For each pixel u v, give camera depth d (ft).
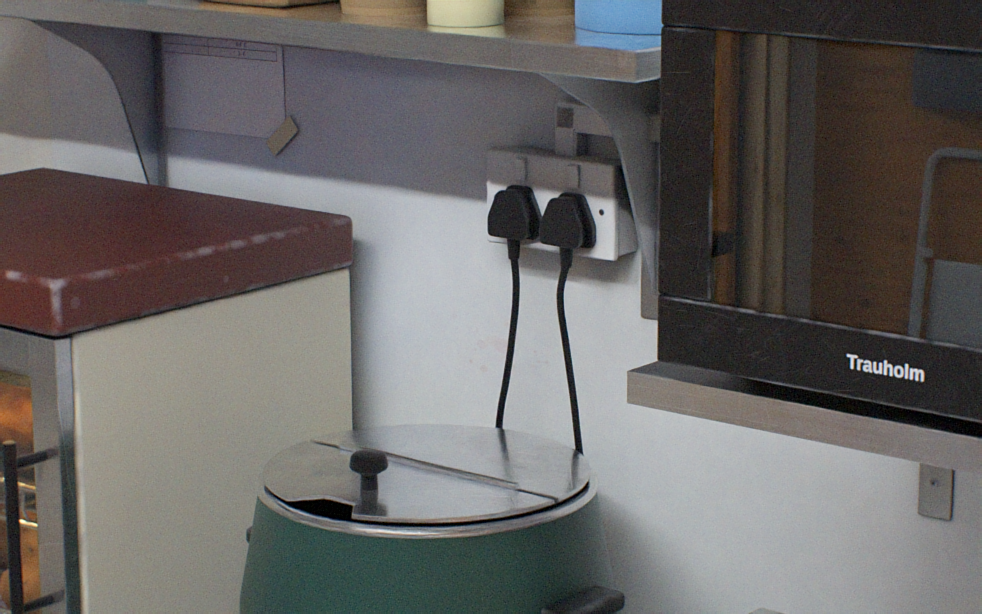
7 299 7.102
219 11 7.203
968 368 5.179
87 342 7.109
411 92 7.834
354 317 8.162
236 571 7.721
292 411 7.818
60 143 8.937
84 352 7.106
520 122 7.576
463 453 7.261
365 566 6.693
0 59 9.087
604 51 6.345
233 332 7.564
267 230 7.651
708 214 5.529
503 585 6.716
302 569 6.792
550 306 7.627
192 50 8.420
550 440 7.390
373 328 8.116
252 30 7.125
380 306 8.079
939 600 6.924
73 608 7.221
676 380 5.724
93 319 7.088
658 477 7.477
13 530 7.068
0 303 7.125
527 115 7.554
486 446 7.331
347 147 8.049
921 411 5.453
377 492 6.894
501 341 7.777
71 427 7.117
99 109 8.774
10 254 7.316
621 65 6.319
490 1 6.785
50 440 7.111
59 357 7.045
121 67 8.422
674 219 5.590
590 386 7.582
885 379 5.312
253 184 8.352
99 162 8.822
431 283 7.921
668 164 5.574
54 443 7.102
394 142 7.916
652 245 7.306
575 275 7.544
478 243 7.767
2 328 7.168
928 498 6.874
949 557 6.879
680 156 5.550
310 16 7.054
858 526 7.052
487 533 6.689
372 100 7.945
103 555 7.274
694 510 7.412
